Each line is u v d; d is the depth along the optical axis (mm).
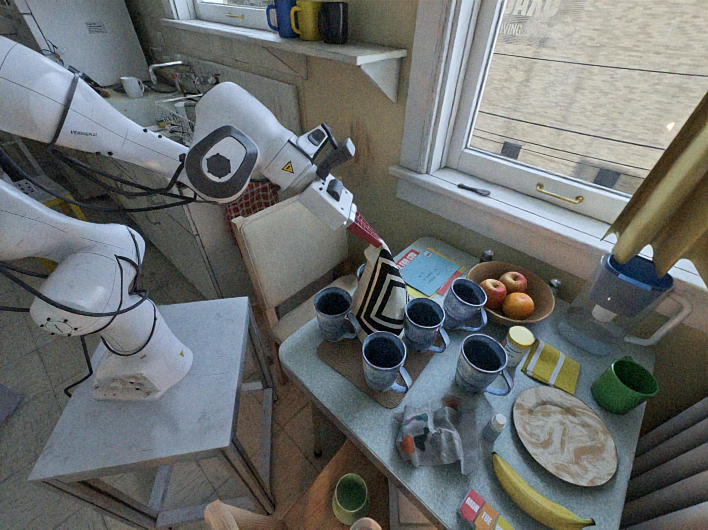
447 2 788
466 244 1125
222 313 966
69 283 521
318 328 833
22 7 1598
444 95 926
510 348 724
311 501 793
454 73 910
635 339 747
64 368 1535
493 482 582
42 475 642
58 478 656
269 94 1414
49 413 1376
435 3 810
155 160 533
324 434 1337
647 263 696
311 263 1158
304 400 1444
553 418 668
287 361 758
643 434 1012
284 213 990
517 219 903
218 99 466
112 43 1895
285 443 1307
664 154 626
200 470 1228
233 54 1506
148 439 697
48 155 2885
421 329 697
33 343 1635
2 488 1173
